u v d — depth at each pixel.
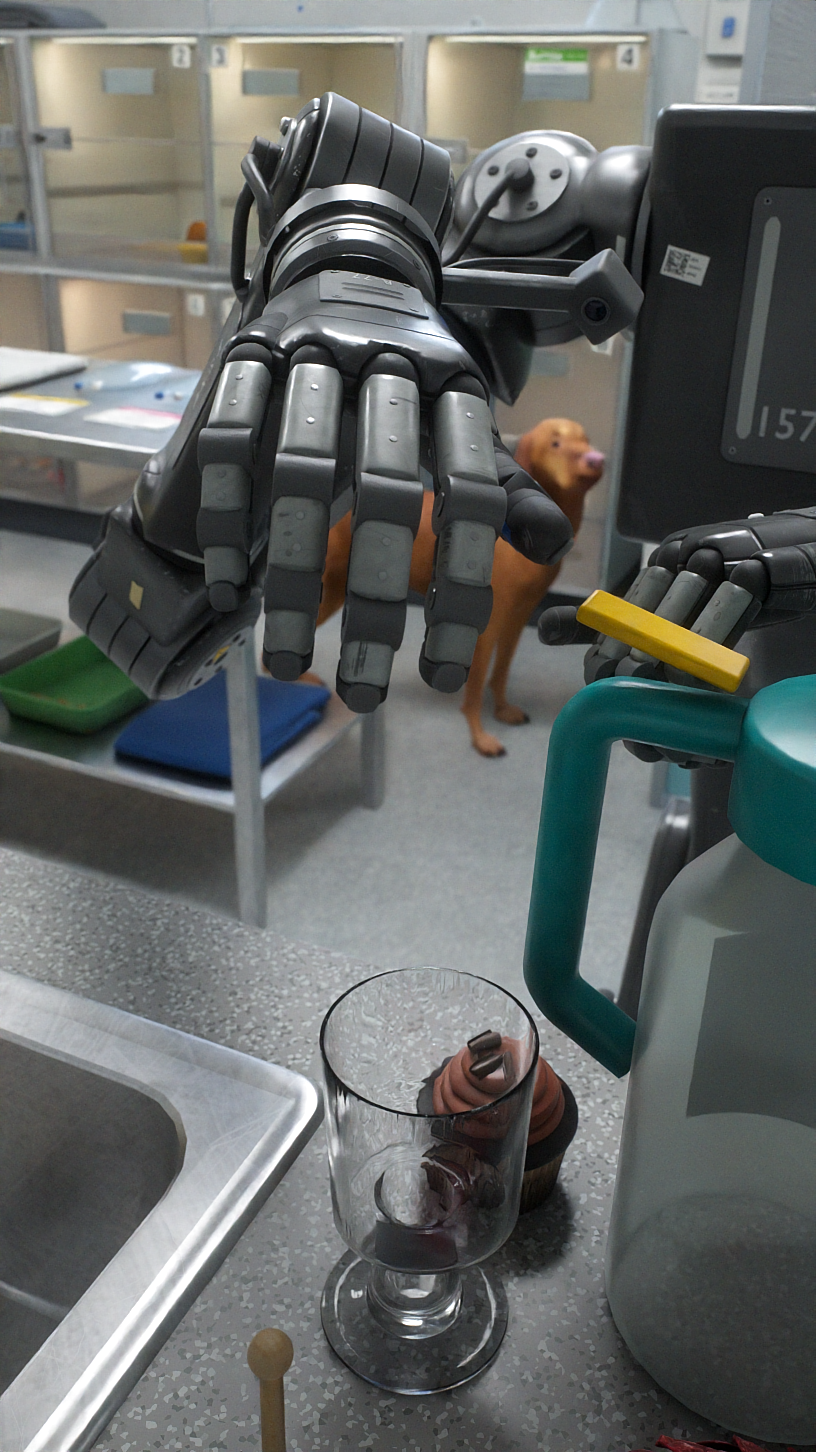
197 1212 0.484
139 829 2.452
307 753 2.220
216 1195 0.491
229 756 2.119
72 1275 0.621
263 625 3.444
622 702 0.364
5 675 2.345
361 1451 0.401
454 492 0.309
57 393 2.121
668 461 0.697
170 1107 0.536
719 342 0.658
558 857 0.395
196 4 3.792
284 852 2.386
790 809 0.327
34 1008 0.591
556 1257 0.471
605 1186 0.503
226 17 3.769
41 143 3.402
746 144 0.613
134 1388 0.419
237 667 1.908
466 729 2.883
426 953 2.107
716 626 0.407
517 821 2.510
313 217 0.418
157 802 2.549
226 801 2.060
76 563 3.882
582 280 0.462
